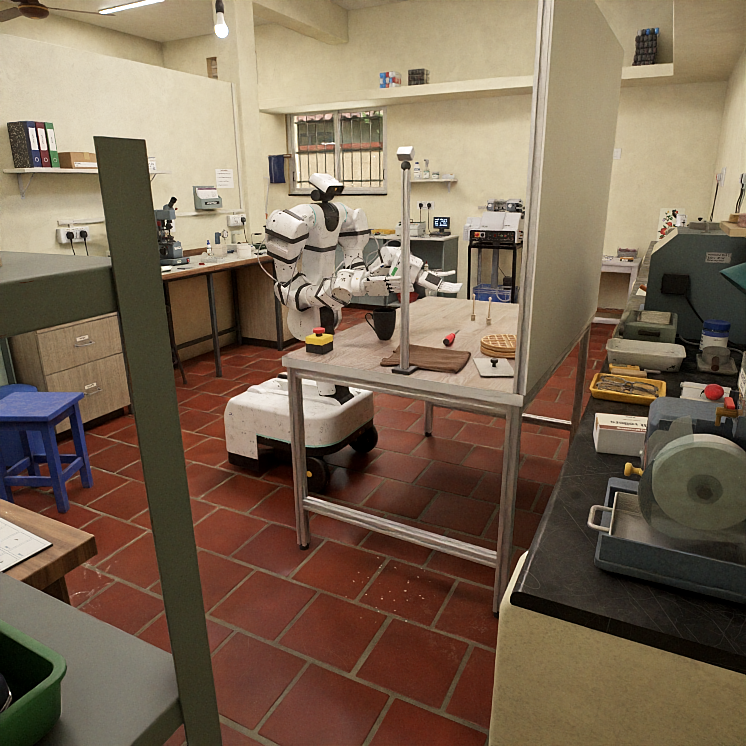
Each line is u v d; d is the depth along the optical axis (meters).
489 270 5.924
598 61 1.767
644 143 4.973
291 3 4.999
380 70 5.847
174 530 0.340
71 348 2.993
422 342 2.045
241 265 4.140
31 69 3.129
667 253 1.839
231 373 4.169
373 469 2.732
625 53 4.846
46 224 3.333
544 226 1.435
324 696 1.510
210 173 4.467
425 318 2.414
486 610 1.813
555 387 3.804
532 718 0.767
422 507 2.403
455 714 1.453
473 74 5.452
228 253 4.526
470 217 5.471
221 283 4.749
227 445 2.680
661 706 0.675
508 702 0.778
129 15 5.855
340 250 6.142
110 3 5.459
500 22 5.216
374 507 2.409
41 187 3.276
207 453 2.914
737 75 3.793
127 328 0.291
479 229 5.325
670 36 4.668
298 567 2.034
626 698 0.693
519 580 0.743
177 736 1.399
